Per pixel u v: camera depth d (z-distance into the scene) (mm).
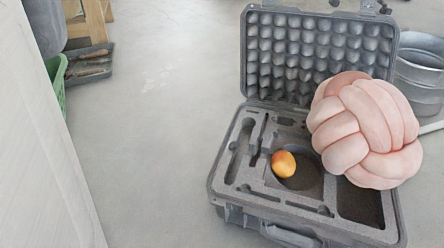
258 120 1026
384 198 776
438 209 878
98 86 1425
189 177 985
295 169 930
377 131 699
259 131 983
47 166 397
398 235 702
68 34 1658
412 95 1157
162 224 860
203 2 2294
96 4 1643
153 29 1926
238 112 1059
